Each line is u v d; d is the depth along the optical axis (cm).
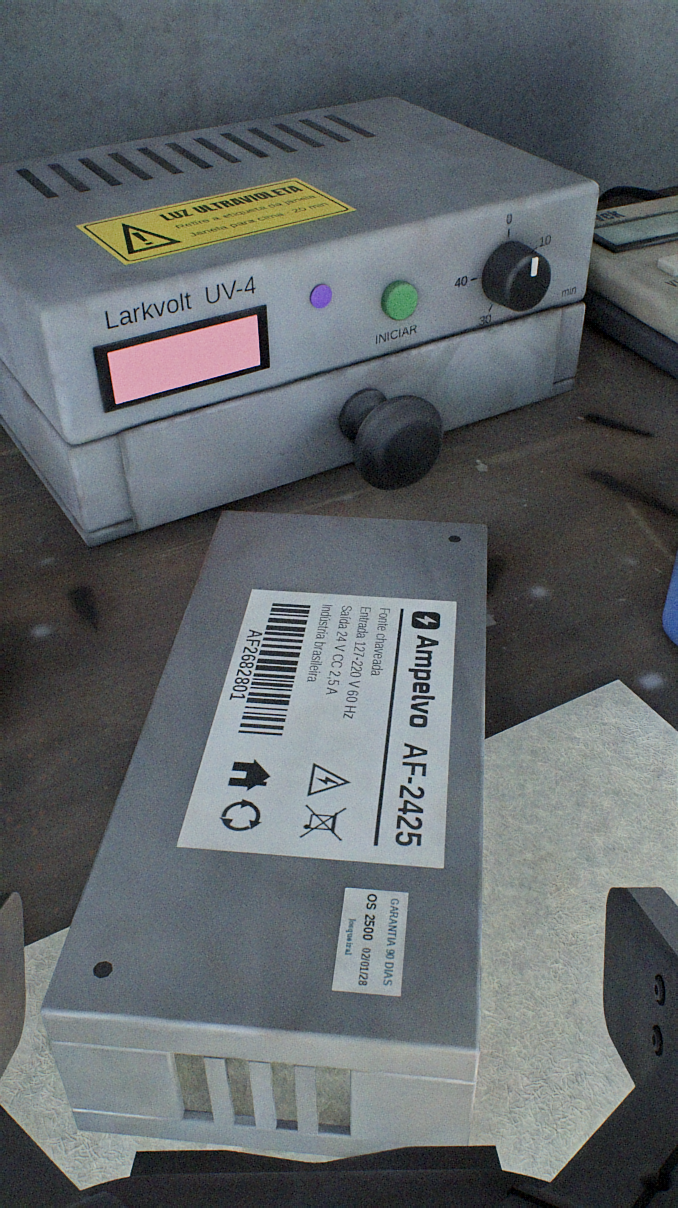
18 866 26.7
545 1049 22.6
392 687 25.0
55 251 34.1
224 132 43.7
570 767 28.6
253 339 34.7
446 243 36.8
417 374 38.9
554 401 44.5
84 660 32.5
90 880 20.8
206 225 35.7
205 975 19.2
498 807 27.6
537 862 26.3
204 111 54.4
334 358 37.0
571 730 29.6
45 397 33.8
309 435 37.8
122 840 21.5
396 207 37.0
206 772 23.0
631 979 14.3
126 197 37.9
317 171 39.9
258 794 22.5
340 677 25.3
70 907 25.8
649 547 36.8
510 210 37.5
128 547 36.9
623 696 30.7
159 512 36.2
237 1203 8.5
